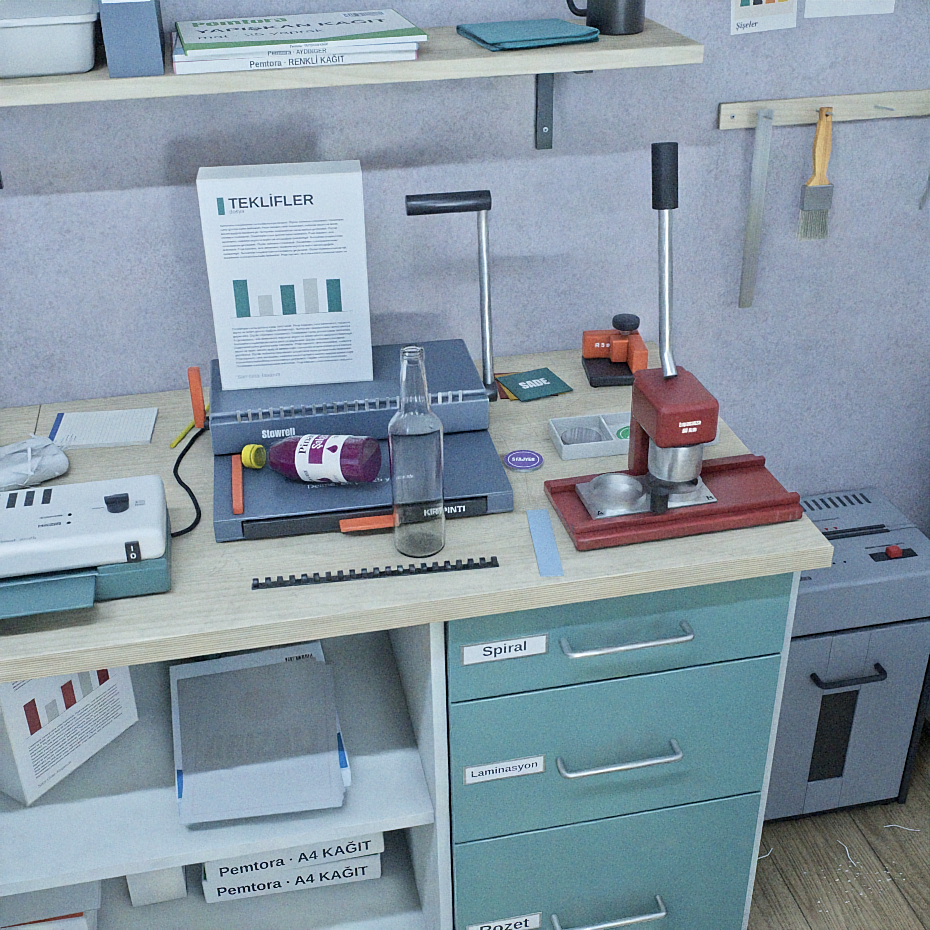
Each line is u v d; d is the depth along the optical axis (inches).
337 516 59.18
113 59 56.17
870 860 86.19
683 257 77.47
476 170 71.82
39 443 65.17
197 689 72.18
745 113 73.02
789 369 83.34
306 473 59.97
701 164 74.62
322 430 64.01
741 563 57.42
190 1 64.07
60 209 67.90
